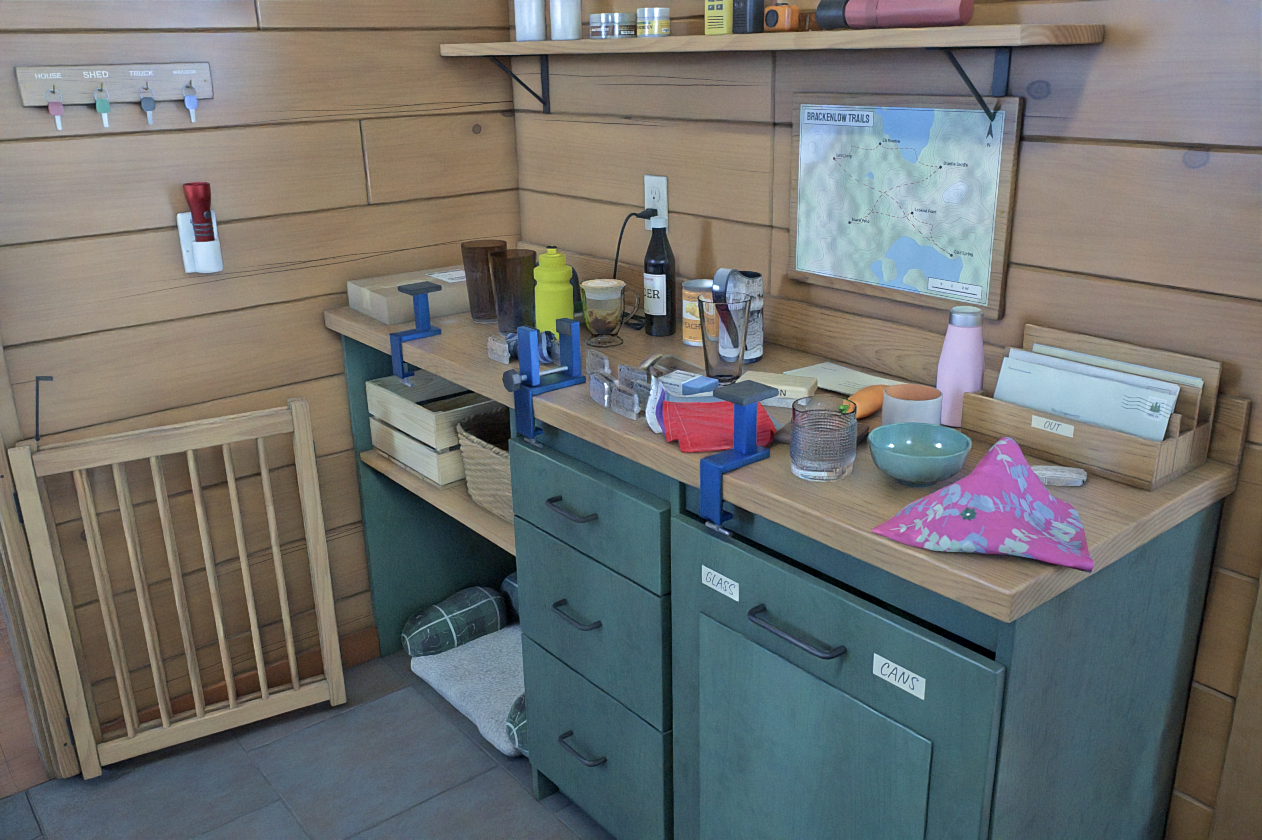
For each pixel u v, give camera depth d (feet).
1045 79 4.922
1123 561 4.185
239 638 8.015
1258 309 4.424
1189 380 4.567
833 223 6.036
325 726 7.896
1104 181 4.816
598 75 7.464
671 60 6.850
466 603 8.655
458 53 7.599
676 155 7.020
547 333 6.565
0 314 6.491
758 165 6.462
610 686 5.875
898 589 4.188
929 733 4.089
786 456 4.810
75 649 7.042
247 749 7.653
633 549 5.394
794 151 6.145
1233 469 4.580
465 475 7.520
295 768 7.437
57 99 6.354
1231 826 4.977
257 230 7.347
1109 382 4.557
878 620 4.166
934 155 5.418
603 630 5.800
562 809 6.992
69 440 6.915
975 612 3.917
